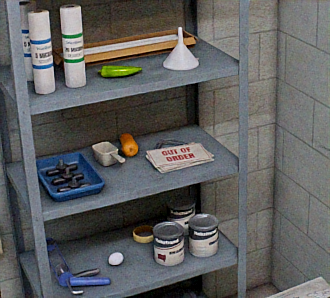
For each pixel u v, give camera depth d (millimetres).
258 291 3243
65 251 2661
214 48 2541
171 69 2343
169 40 2553
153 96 2721
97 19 2522
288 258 3121
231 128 2932
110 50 2411
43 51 2111
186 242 2718
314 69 2700
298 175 2932
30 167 2129
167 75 2295
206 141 2671
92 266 2571
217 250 2657
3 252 2626
